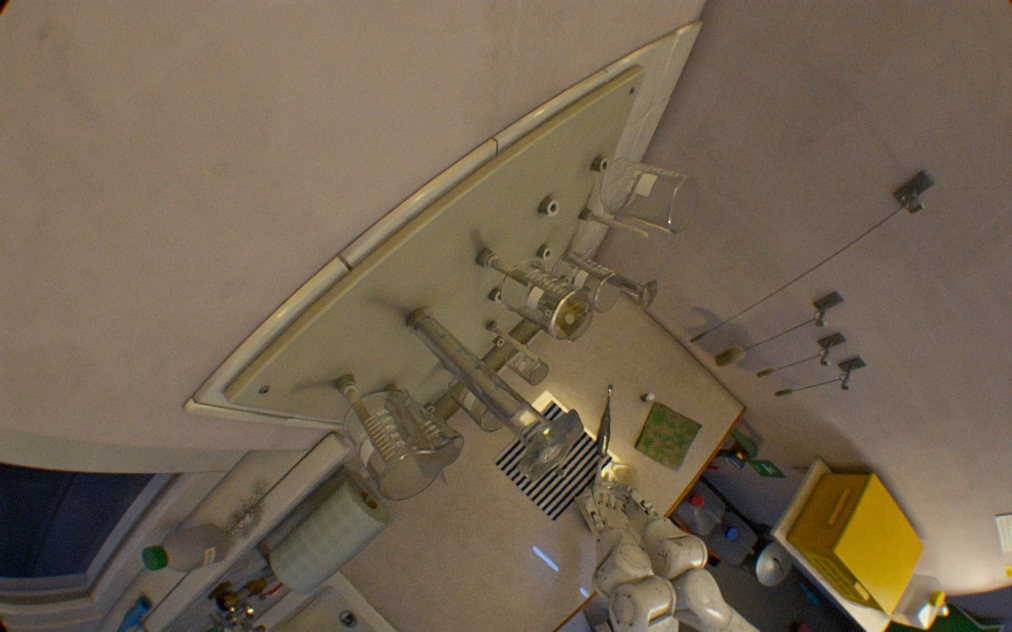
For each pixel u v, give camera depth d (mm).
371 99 173
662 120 549
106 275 112
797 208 462
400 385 497
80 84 58
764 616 1404
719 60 397
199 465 338
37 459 129
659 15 305
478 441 916
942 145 221
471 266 390
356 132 183
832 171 377
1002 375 249
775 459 989
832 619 1343
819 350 560
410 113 202
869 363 504
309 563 523
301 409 315
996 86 110
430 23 159
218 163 131
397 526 841
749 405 927
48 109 51
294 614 897
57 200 73
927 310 351
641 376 977
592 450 912
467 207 294
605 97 322
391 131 202
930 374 389
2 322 65
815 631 1330
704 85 444
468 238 336
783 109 377
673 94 496
